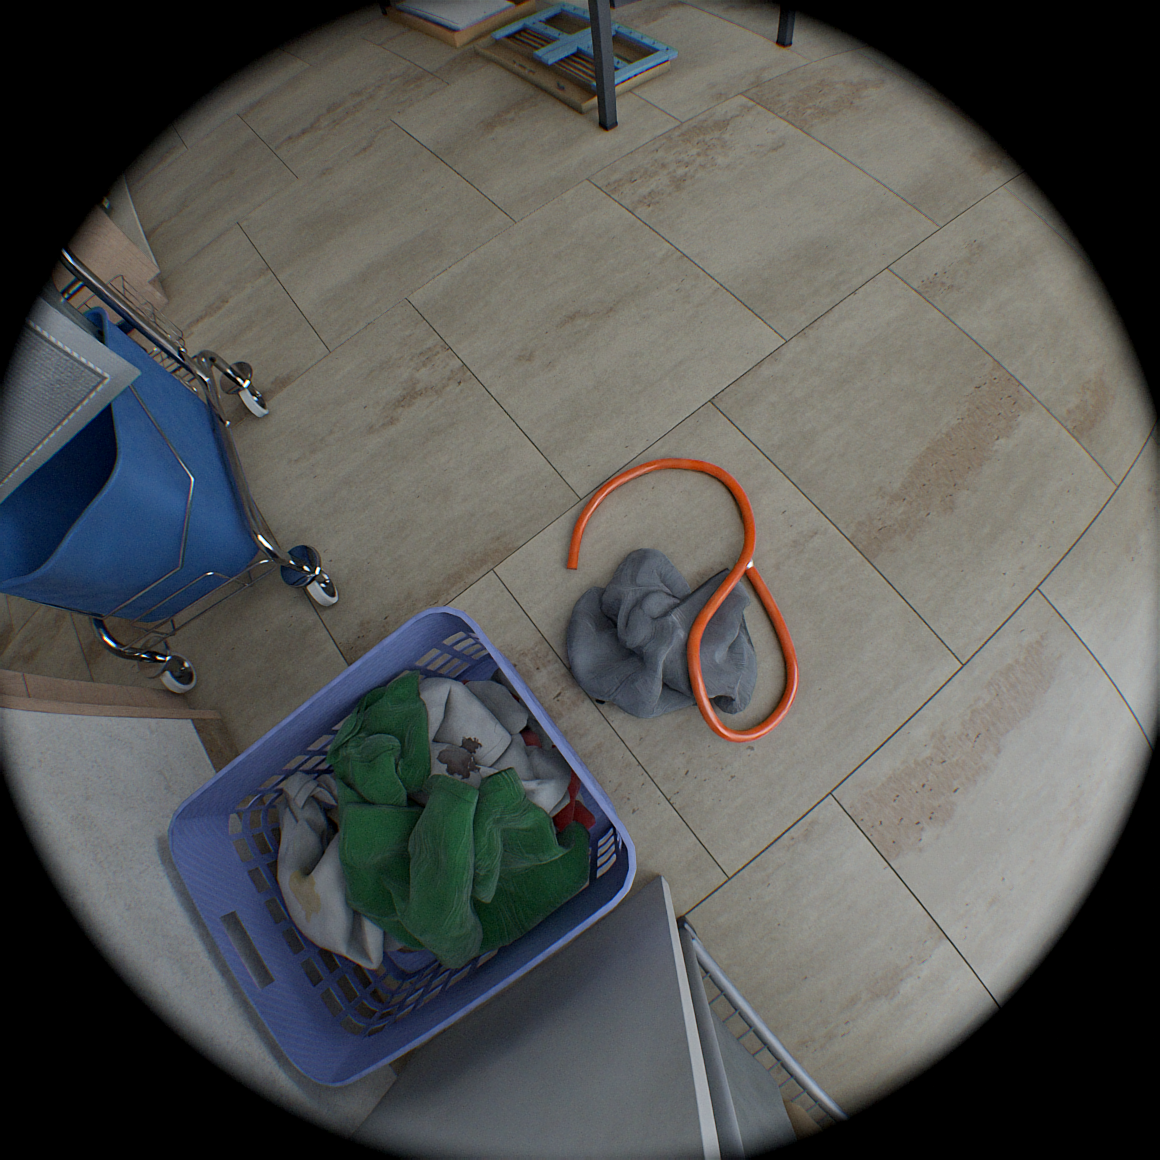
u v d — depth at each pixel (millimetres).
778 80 1128
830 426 882
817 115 1082
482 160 1144
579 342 979
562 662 835
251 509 748
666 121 1117
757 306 958
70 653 945
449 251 1077
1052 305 897
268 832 723
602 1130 289
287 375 1043
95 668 929
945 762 731
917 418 869
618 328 978
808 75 1128
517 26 1244
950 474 838
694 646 717
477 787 596
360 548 923
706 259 998
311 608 905
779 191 1027
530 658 841
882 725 756
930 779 728
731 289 974
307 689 869
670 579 820
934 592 794
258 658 893
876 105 1080
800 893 711
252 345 1078
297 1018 544
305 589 916
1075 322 882
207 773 756
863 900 698
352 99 1288
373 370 1018
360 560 917
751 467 880
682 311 972
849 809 732
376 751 589
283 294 1106
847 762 749
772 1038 579
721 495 873
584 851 587
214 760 787
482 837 534
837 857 718
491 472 931
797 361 920
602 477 905
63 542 517
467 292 1041
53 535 703
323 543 934
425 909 504
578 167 1103
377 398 999
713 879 730
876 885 701
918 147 1032
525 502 910
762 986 685
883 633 789
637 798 771
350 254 1111
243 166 1269
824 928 695
